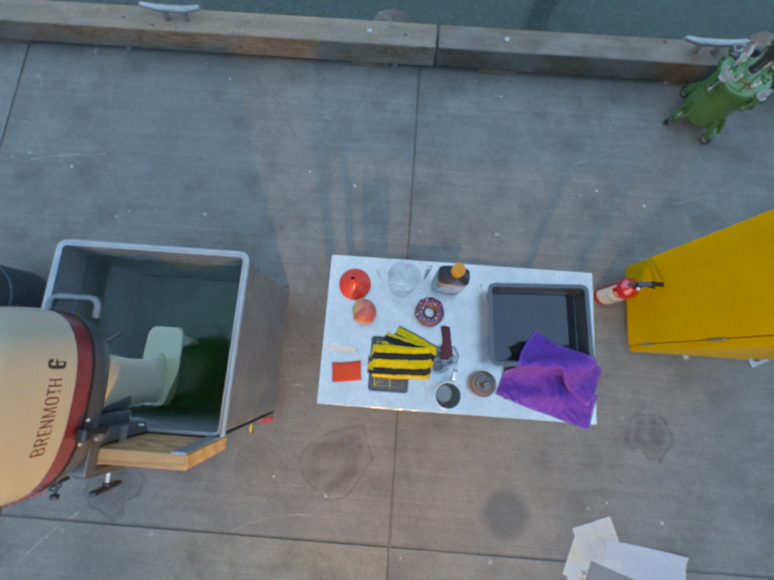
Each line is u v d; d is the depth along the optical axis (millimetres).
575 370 1168
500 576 1860
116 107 2337
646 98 2347
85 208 2215
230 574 1862
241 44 2280
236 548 1884
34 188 2239
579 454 1964
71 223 2198
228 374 1354
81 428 957
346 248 2170
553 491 1931
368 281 1279
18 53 2409
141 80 2372
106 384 1065
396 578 1859
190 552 1880
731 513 1912
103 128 2311
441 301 1282
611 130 2306
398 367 1208
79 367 957
